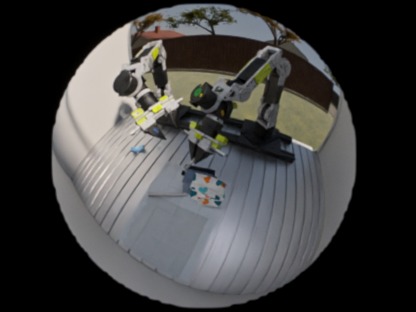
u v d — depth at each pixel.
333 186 0.348
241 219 0.394
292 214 0.383
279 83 0.358
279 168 0.534
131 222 0.370
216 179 0.472
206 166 0.544
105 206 0.394
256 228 0.368
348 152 0.242
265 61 0.280
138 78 0.267
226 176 0.512
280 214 0.392
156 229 0.365
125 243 0.310
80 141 0.505
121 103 0.758
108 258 0.145
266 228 0.363
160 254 0.306
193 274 0.265
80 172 0.489
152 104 0.320
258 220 0.387
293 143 0.653
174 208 0.421
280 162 0.558
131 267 0.190
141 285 0.113
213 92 0.316
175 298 0.108
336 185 0.321
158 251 0.313
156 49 0.330
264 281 0.210
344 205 0.173
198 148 0.386
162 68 0.489
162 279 0.216
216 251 0.323
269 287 0.170
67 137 0.377
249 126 0.663
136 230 0.353
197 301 0.115
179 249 0.325
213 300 0.132
